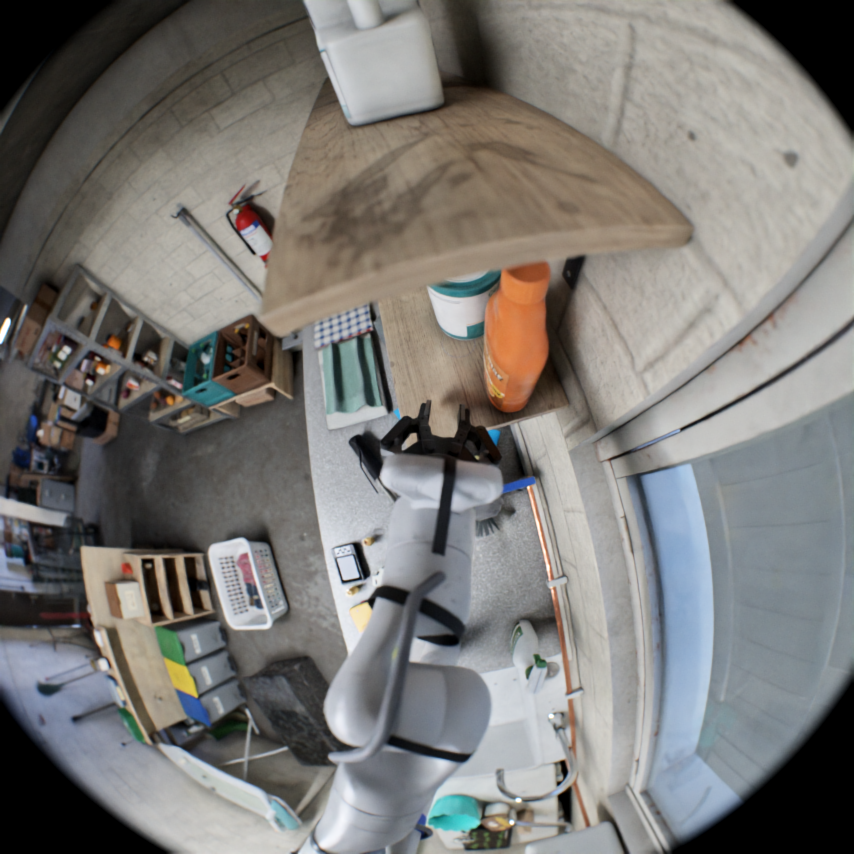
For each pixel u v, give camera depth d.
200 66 0.316
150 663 0.925
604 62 0.070
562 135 0.139
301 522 1.742
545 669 0.377
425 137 0.157
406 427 0.344
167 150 0.568
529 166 0.125
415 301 0.486
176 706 0.851
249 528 1.788
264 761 0.838
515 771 0.434
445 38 0.203
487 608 0.663
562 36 0.075
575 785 0.250
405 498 0.242
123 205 0.654
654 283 0.154
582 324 0.288
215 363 1.596
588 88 0.101
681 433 0.213
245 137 0.694
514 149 0.135
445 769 0.081
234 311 1.594
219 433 2.098
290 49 0.408
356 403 0.873
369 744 0.083
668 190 0.101
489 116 0.163
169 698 0.853
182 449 2.140
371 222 0.126
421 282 0.123
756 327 0.100
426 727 0.096
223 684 1.242
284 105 0.628
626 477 0.343
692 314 0.127
